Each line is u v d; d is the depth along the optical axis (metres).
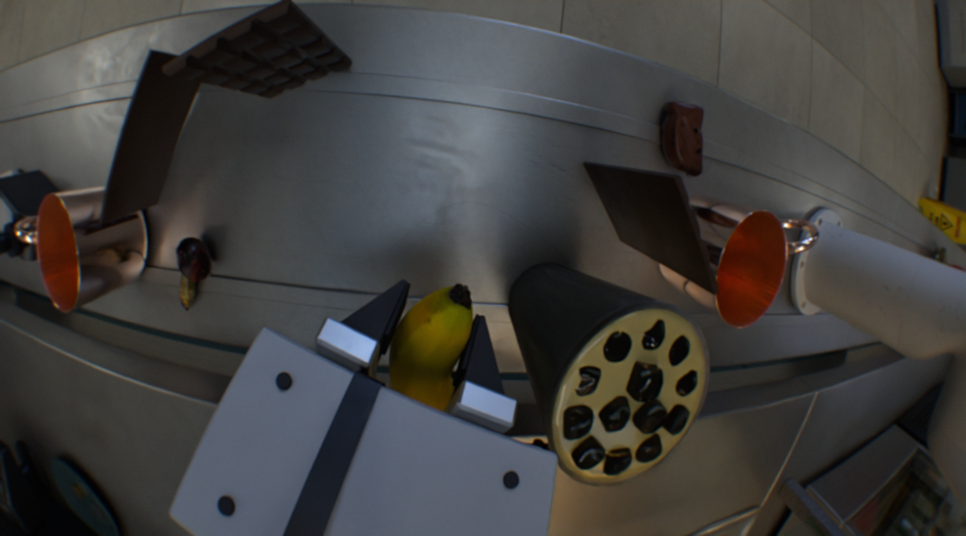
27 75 0.155
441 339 0.152
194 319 0.258
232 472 0.089
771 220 0.231
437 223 0.271
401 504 0.104
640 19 1.050
